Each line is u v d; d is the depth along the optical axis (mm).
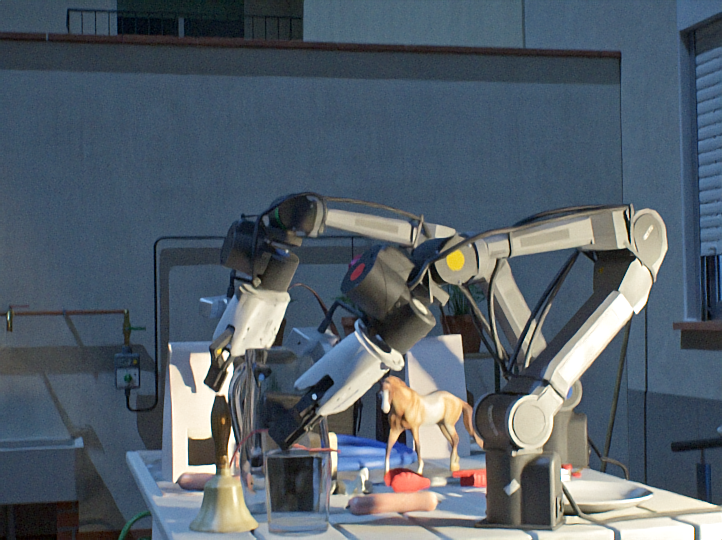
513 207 5646
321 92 5467
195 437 1982
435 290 1466
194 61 5348
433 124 5576
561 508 1499
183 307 5302
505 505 1497
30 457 4737
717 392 4963
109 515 5205
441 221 5569
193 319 5310
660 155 5409
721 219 5033
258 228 1874
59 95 5218
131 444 5235
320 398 1464
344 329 5240
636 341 5651
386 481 1854
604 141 5756
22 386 5145
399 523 1548
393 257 1443
